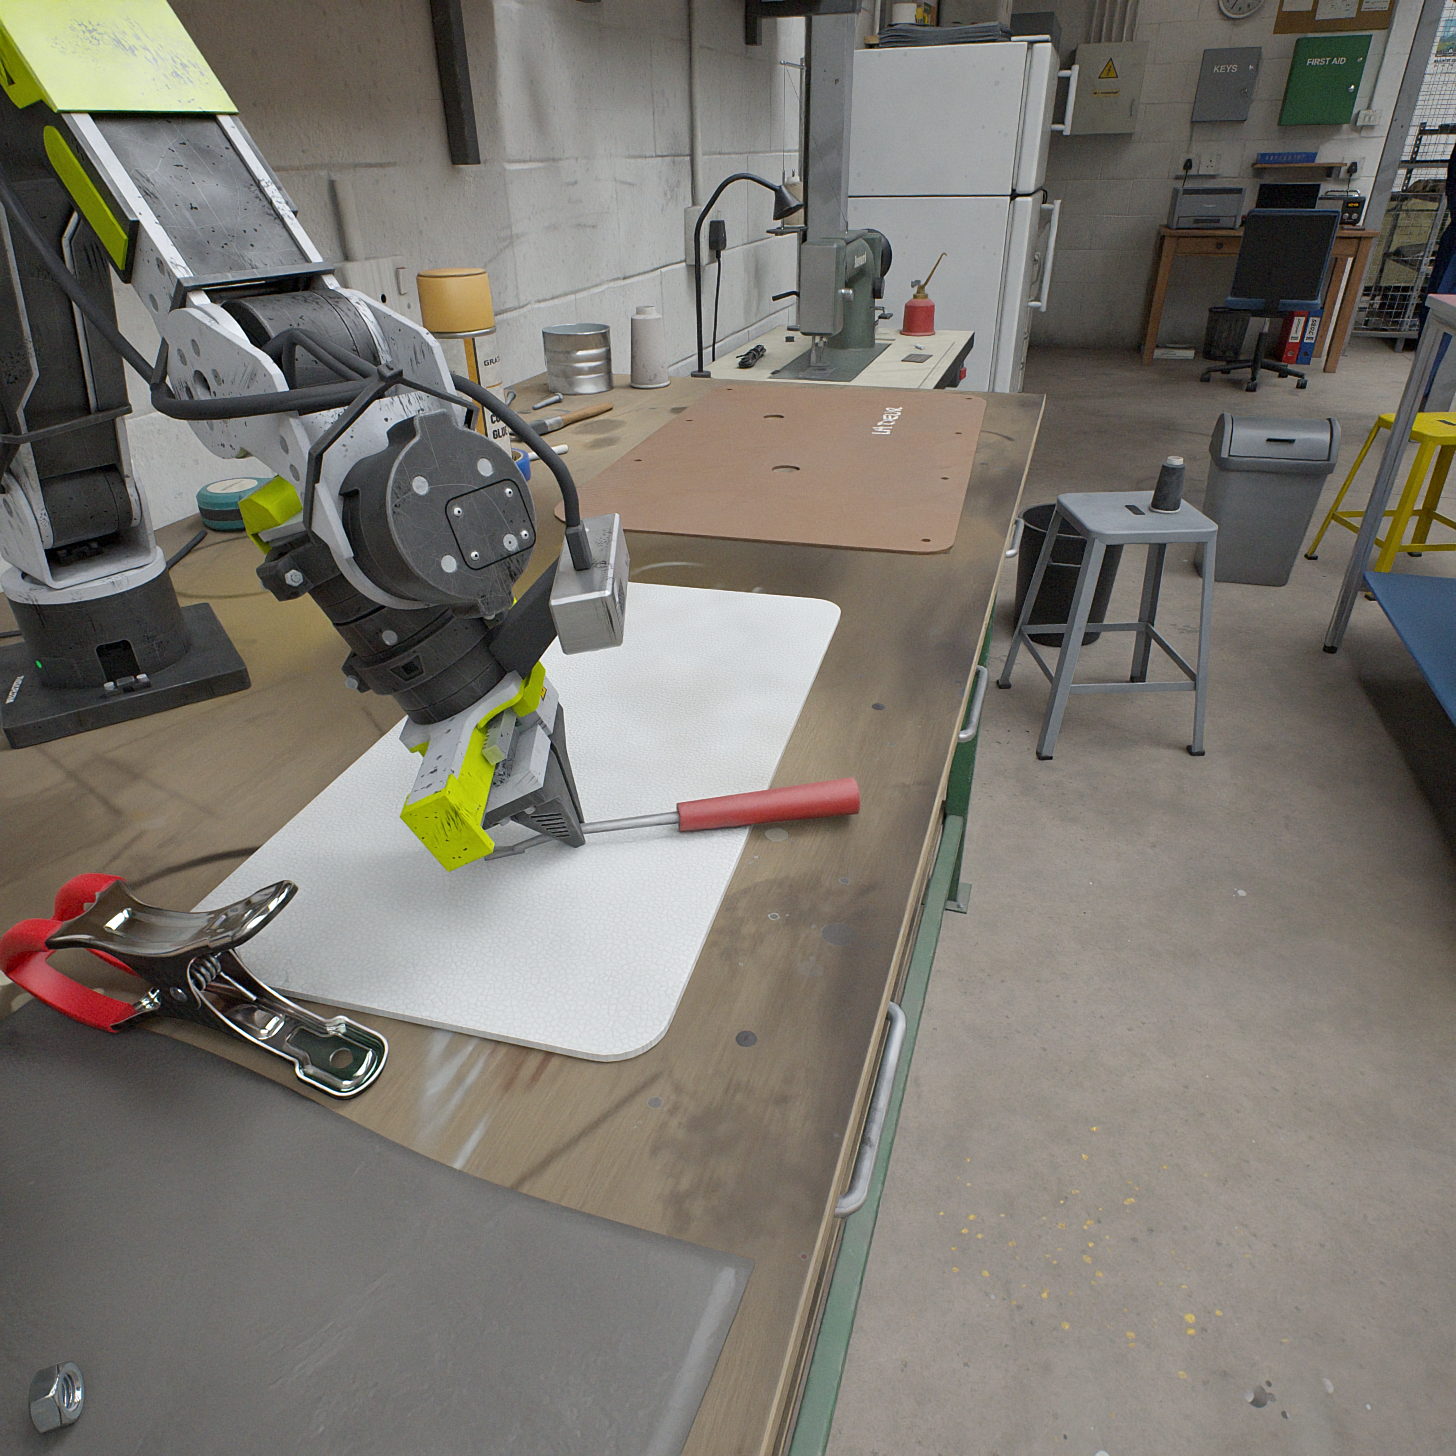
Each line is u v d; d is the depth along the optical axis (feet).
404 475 1.115
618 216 6.030
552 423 4.183
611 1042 1.303
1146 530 6.697
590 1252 1.067
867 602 2.583
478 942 1.473
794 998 1.386
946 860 5.346
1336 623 8.703
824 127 9.221
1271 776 7.161
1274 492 9.696
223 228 1.256
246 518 1.345
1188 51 19.134
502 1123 1.217
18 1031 1.354
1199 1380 3.686
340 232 3.846
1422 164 19.235
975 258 9.829
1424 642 7.301
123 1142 1.197
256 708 2.147
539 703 1.570
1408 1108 4.699
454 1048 1.320
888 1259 4.108
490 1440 0.913
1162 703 8.117
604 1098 1.246
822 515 3.166
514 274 5.049
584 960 1.436
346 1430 0.922
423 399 1.271
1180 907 5.958
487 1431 0.919
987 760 7.416
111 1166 1.169
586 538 1.344
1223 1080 4.858
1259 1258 4.083
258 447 1.196
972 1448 3.508
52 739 2.041
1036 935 5.770
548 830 1.601
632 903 1.543
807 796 1.693
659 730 2.001
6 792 1.878
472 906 1.543
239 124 1.323
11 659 2.260
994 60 9.002
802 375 7.125
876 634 2.413
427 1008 1.361
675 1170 1.156
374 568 1.193
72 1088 1.269
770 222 8.808
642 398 4.762
